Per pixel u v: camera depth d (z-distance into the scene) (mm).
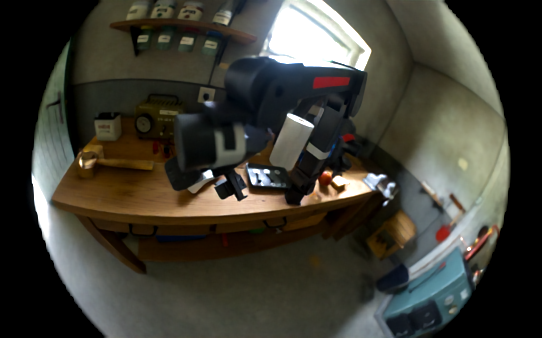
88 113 340
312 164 385
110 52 249
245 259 1031
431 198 1053
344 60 999
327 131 331
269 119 147
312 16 640
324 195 613
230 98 173
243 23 504
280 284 923
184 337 324
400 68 1057
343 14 561
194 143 117
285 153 619
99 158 239
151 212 268
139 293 419
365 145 1710
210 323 496
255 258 1069
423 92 1075
